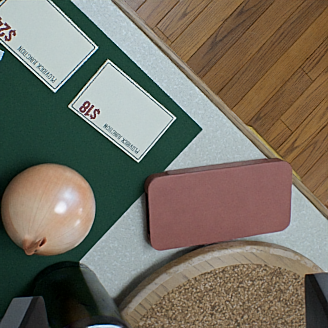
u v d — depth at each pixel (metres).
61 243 0.501
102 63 0.543
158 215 0.580
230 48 1.486
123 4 0.537
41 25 0.518
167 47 0.558
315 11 1.522
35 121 0.539
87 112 0.548
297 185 0.634
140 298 0.579
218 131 0.594
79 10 0.525
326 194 1.671
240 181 0.593
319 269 0.629
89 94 0.544
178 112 0.574
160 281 0.580
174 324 0.595
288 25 1.512
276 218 0.617
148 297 0.580
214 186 0.587
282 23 1.506
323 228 0.657
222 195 0.592
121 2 0.536
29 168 0.513
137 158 0.572
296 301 0.628
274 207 0.612
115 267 0.601
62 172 0.506
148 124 0.567
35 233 0.490
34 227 0.489
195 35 1.453
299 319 0.636
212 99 0.583
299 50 1.537
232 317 0.612
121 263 0.601
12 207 0.494
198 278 0.589
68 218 0.493
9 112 0.531
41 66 0.526
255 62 1.513
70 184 0.501
